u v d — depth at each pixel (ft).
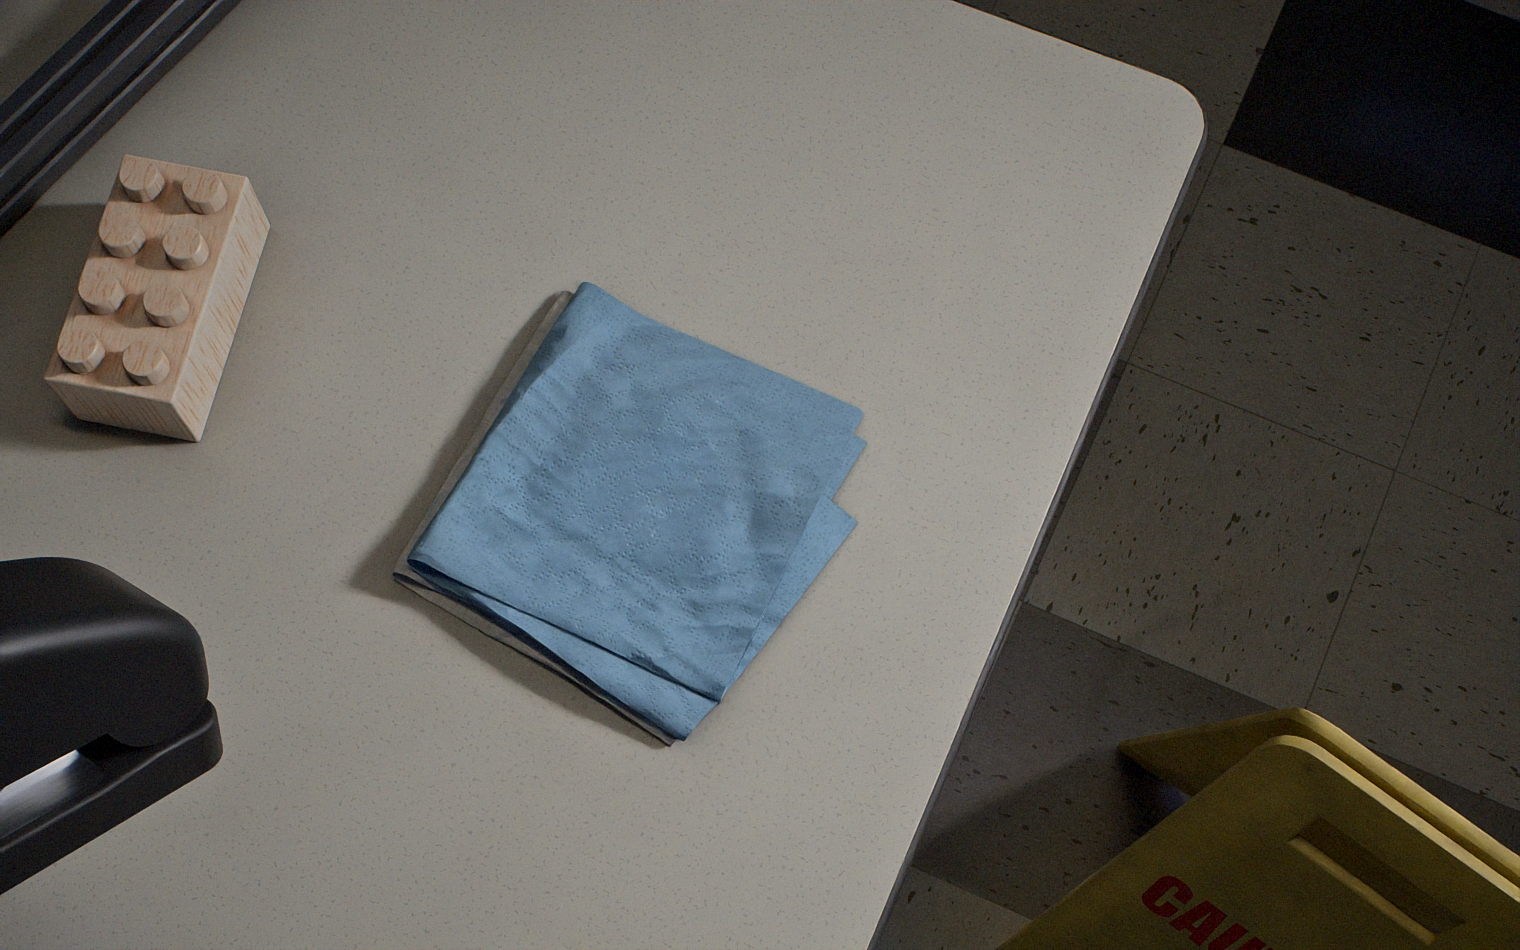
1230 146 5.414
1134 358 5.189
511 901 2.211
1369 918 2.938
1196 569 4.989
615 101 2.570
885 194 2.529
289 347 2.441
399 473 2.386
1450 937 2.832
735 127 2.559
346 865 2.222
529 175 2.530
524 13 2.614
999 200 2.528
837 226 2.512
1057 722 4.846
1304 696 4.879
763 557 2.327
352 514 2.367
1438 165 5.404
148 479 2.378
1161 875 3.265
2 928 2.192
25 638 1.115
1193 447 5.104
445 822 2.241
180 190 2.365
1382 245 5.316
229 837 2.231
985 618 2.335
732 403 2.398
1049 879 4.712
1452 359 5.203
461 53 2.591
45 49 2.583
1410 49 5.531
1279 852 2.970
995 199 2.529
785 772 2.267
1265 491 5.065
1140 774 4.804
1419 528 5.037
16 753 1.148
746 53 2.598
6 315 2.450
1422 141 5.429
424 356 2.440
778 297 2.476
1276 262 5.293
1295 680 4.893
